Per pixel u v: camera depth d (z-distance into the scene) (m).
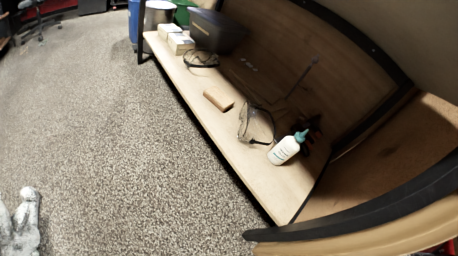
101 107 0.617
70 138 0.461
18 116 0.330
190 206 0.525
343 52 0.539
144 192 0.490
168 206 0.495
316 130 0.684
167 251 0.391
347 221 0.180
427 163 0.141
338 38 0.530
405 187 0.114
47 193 0.292
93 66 0.748
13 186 0.195
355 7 0.242
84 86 0.638
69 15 1.092
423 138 0.190
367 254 0.141
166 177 0.560
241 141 0.497
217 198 0.582
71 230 0.279
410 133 0.259
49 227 0.231
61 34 0.815
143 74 0.866
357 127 0.557
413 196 0.093
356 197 0.313
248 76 0.716
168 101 0.805
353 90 0.563
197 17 0.730
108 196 0.421
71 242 0.253
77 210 0.332
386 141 0.375
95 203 0.383
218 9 0.931
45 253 0.164
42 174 0.314
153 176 0.542
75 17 1.092
